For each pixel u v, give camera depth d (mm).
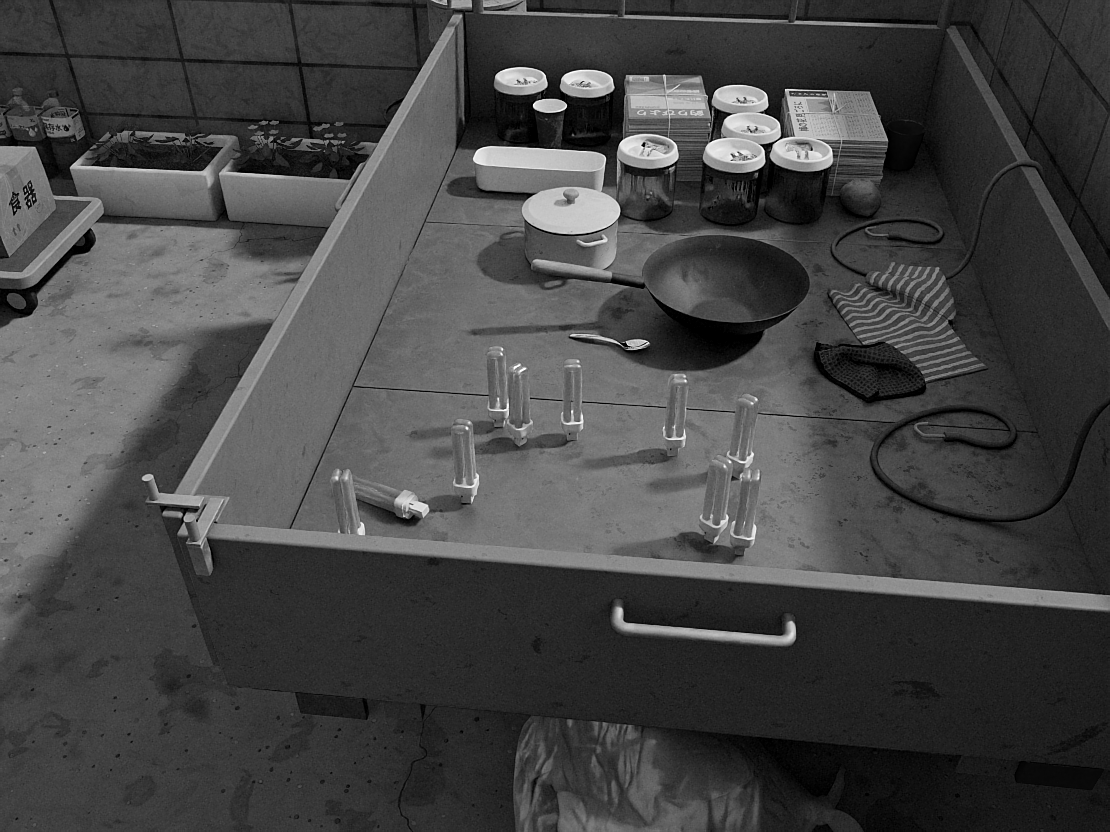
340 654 1214
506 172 2254
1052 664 1083
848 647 1103
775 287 1910
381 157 1844
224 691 1934
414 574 1108
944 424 1660
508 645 1167
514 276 2020
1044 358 1633
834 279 2006
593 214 1981
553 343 1841
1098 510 1403
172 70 3419
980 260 1992
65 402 2621
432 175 2252
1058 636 1055
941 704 1146
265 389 1359
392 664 1214
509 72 2489
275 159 3417
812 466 1582
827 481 1555
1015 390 1728
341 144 3401
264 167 3370
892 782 1782
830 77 2459
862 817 1731
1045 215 1671
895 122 2372
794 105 2347
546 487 1548
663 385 1743
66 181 3595
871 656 1108
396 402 1710
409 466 1586
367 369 1783
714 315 1904
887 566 1421
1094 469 1425
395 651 1198
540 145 2453
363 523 1490
